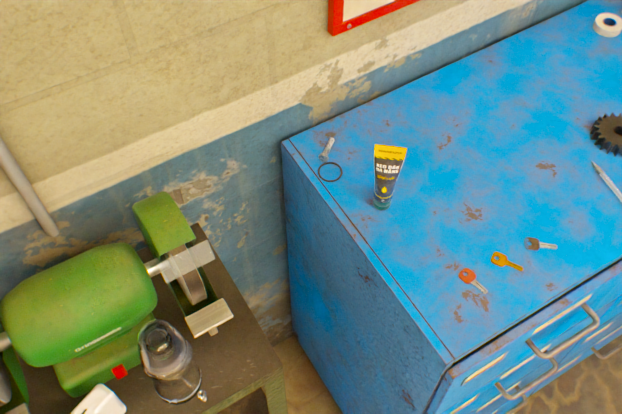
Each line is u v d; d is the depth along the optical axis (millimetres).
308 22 969
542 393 1823
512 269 998
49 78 796
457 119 1172
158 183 1054
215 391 942
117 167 974
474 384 1056
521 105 1194
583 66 1255
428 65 1234
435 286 979
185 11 832
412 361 1031
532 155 1128
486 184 1090
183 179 1081
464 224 1043
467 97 1204
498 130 1159
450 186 1086
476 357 936
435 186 1086
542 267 1001
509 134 1154
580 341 1426
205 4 841
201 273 993
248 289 1518
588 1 1365
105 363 909
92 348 907
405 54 1166
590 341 1537
